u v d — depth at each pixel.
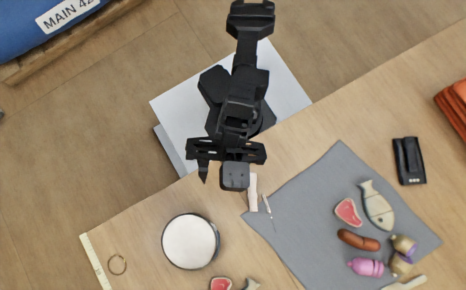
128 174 1.790
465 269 0.907
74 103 1.927
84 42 1.979
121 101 1.868
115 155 1.823
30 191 1.893
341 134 1.028
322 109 1.051
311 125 1.050
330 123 1.040
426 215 0.947
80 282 1.748
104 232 1.132
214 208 1.070
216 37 1.814
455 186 0.944
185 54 1.835
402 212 0.959
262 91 0.715
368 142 1.009
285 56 1.720
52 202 1.854
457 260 0.914
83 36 1.945
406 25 1.623
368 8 1.674
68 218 1.819
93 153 1.852
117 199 1.780
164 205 1.105
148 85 1.850
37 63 1.960
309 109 1.060
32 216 1.865
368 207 0.966
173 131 1.289
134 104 1.849
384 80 1.028
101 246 1.126
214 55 1.800
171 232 0.987
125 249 1.108
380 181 0.983
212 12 1.843
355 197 0.991
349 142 1.020
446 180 0.951
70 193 1.841
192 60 1.821
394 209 0.964
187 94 1.301
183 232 0.979
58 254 1.798
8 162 1.953
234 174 0.671
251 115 0.676
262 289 1.003
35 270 1.810
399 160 0.971
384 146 0.998
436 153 0.967
